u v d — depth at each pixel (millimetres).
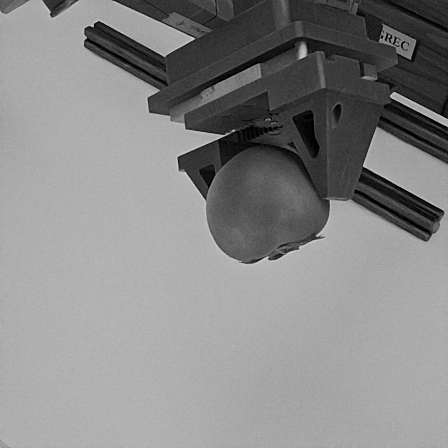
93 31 823
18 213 679
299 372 606
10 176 706
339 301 655
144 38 862
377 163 772
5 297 621
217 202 426
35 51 826
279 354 614
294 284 661
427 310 659
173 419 568
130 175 723
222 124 452
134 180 720
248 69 424
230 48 435
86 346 600
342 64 400
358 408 591
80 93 791
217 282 654
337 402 592
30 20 861
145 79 809
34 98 778
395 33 1430
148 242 674
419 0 1380
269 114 445
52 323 610
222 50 439
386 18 1430
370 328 640
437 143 777
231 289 651
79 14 878
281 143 496
